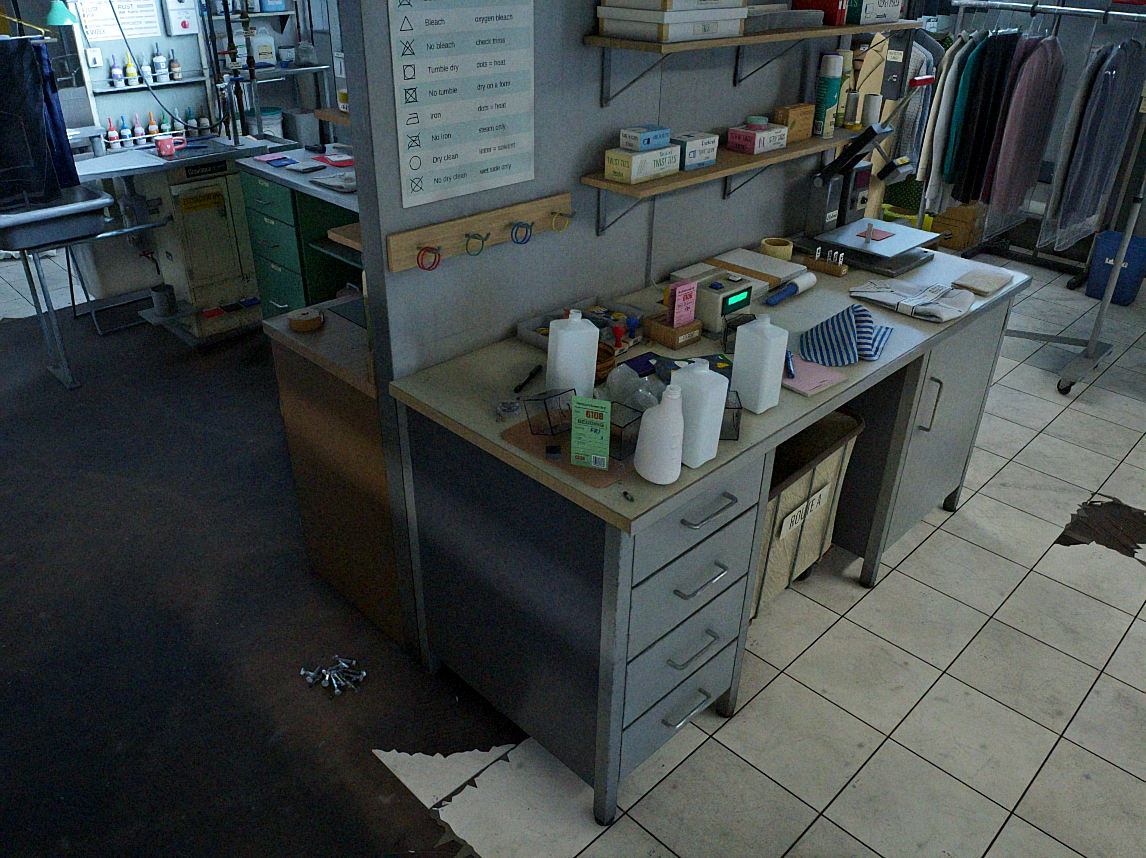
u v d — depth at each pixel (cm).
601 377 198.3
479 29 183.1
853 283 262.1
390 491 222.5
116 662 245.3
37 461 337.8
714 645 198.1
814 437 265.3
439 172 189.5
